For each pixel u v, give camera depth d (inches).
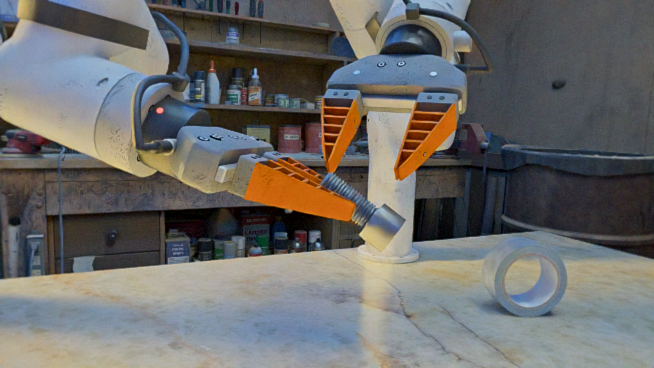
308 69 111.41
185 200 79.42
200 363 20.84
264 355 21.76
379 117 36.43
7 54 13.93
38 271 69.89
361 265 36.25
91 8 14.17
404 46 17.04
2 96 13.99
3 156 69.63
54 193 70.92
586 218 69.16
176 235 85.69
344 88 17.08
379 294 30.17
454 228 127.11
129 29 15.23
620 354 23.16
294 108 99.40
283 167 13.70
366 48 21.99
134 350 21.78
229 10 98.57
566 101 96.54
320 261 36.91
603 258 40.88
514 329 25.61
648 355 23.16
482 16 116.36
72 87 13.59
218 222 100.01
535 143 103.47
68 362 20.52
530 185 74.23
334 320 25.92
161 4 96.27
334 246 94.83
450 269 36.07
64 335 23.00
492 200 111.33
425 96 15.55
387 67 16.86
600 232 68.85
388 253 37.48
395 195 36.88
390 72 16.62
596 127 90.99
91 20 14.09
